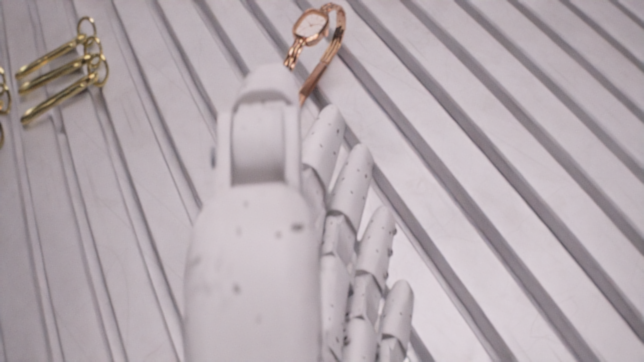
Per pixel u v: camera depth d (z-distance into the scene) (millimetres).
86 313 308
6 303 318
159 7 469
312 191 179
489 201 319
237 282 71
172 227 335
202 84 404
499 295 286
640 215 300
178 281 314
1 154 391
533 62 380
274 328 69
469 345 273
